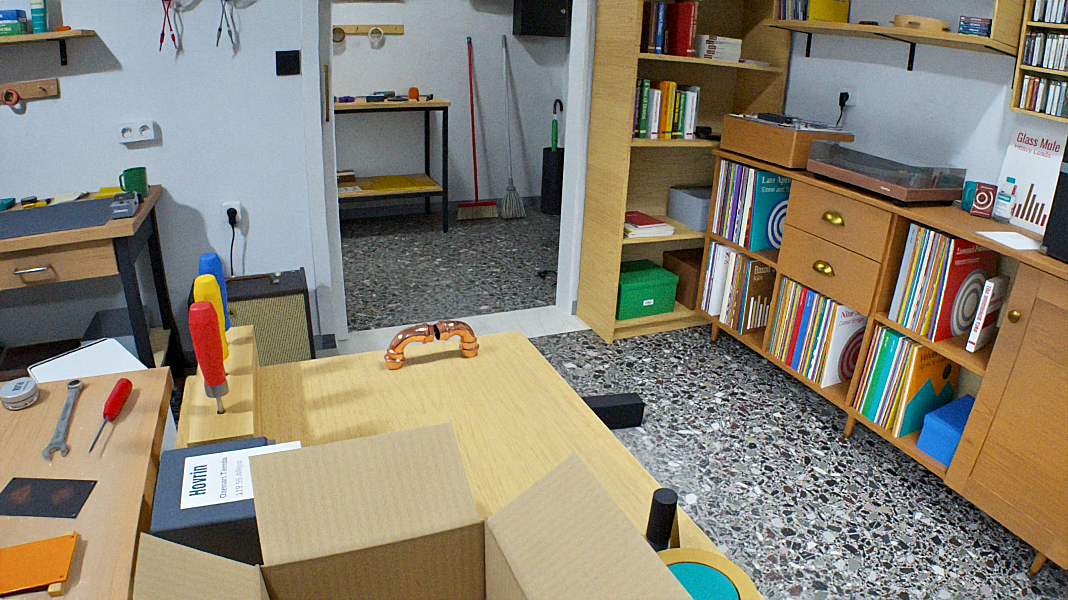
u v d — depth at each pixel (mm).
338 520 433
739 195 2411
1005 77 1658
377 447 474
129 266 1596
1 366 1742
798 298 2183
